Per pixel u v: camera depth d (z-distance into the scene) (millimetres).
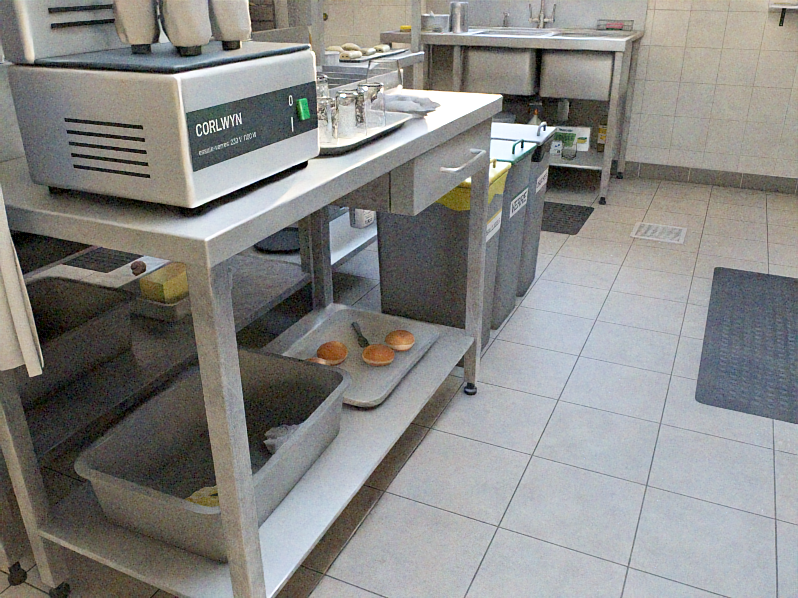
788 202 3980
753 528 1646
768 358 2356
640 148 4404
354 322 2142
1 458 1490
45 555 1401
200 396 1646
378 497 1758
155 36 984
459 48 3958
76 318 2005
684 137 4269
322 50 2193
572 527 1656
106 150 936
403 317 2216
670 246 3348
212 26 1006
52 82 931
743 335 2507
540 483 1801
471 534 1639
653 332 2551
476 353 2109
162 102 864
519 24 4406
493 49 3958
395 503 1737
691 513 1695
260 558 1147
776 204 3946
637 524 1663
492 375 2287
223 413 993
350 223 2895
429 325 2095
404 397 1798
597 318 2657
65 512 1417
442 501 1743
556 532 1642
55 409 1659
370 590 1491
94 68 905
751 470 1839
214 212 948
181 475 1516
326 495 1462
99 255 3262
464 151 1675
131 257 3243
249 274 2400
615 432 1998
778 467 1848
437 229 2149
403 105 1549
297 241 2735
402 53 2823
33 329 1040
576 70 3810
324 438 1571
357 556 1579
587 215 3770
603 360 2369
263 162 1032
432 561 1564
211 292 913
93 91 906
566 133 4257
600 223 3660
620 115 4379
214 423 1011
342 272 3083
